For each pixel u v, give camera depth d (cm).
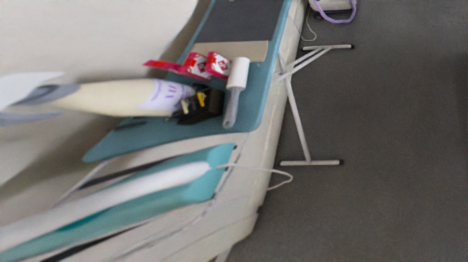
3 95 62.9
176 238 108.7
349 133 160.5
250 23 97.4
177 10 100.1
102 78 85.8
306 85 177.7
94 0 85.3
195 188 65.2
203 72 83.4
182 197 64.8
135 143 78.1
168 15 97.4
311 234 134.9
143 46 91.4
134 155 92.7
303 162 148.7
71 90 66.5
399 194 142.5
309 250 132.4
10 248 65.6
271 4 101.8
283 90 169.2
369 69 182.4
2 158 79.7
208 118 78.8
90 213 60.4
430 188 143.6
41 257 87.6
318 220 137.4
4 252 65.7
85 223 65.0
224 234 123.5
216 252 122.4
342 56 188.4
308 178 147.7
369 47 191.5
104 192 61.1
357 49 190.9
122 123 81.1
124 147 77.9
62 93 65.9
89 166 87.2
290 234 135.7
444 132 159.1
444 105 167.6
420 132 159.6
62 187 85.5
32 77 65.1
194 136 77.4
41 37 80.3
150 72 92.8
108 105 69.6
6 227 61.6
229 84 79.7
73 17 83.0
